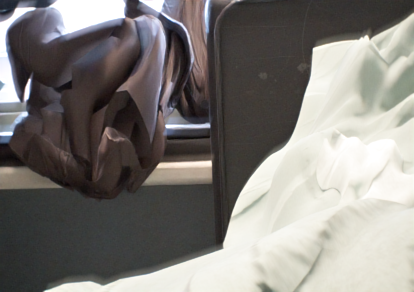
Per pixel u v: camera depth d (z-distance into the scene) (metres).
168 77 0.869
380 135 0.474
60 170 0.812
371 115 0.492
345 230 0.285
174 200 0.893
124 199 0.903
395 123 0.479
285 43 0.744
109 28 0.873
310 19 0.739
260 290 0.257
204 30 0.976
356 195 0.428
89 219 0.911
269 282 0.260
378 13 0.728
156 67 0.804
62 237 0.918
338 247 0.278
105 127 0.807
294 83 0.745
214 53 0.759
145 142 0.814
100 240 0.910
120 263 0.907
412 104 0.478
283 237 0.276
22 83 0.892
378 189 0.416
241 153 0.757
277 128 0.750
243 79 0.753
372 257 0.266
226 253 0.314
